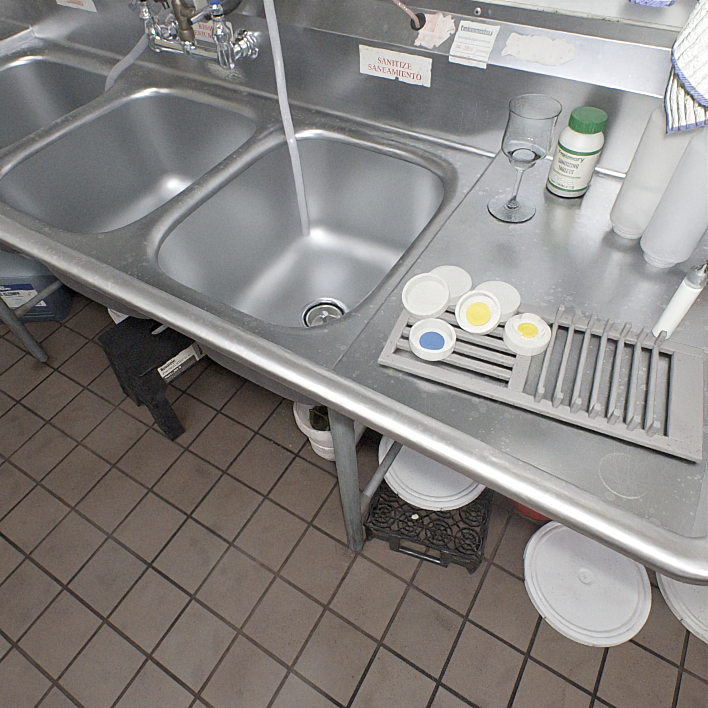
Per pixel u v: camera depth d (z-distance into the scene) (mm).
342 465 966
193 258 981
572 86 816
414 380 630
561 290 715
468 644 1245
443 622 1276
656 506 521
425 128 1004
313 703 1183
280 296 1172
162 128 1296
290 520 1453
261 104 1139
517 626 1264
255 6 1029
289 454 1582
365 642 1256
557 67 816
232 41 1059
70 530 1461
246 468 1559
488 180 885
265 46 1067
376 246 1204
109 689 1217
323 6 970
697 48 405
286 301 1164
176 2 1015
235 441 1618
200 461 1580
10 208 934
